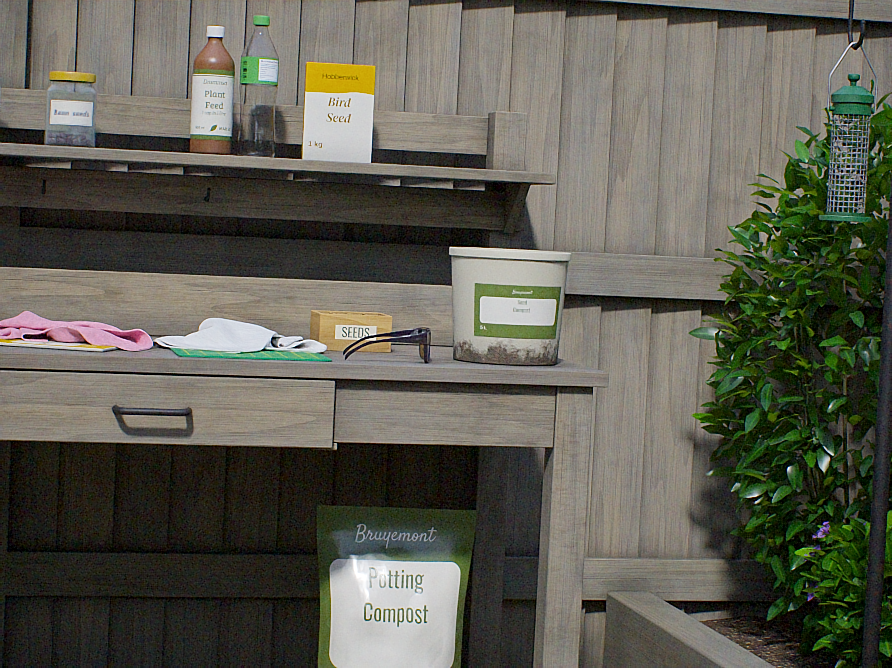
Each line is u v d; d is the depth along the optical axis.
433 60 3.868
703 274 3.981
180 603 3.834
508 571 3.935
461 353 3.409
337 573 3.500
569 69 3.930
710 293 3.986
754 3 3.968
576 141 3.940
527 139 3.918
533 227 3.929
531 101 3.915
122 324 3.648
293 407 3.218
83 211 3.750
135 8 3.749
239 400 3.200
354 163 3.591
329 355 3.399
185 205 3.659
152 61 3.758
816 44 4.035
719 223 4.013
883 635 3.317
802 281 3.530
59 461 3.762
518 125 3.799
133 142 3.763
